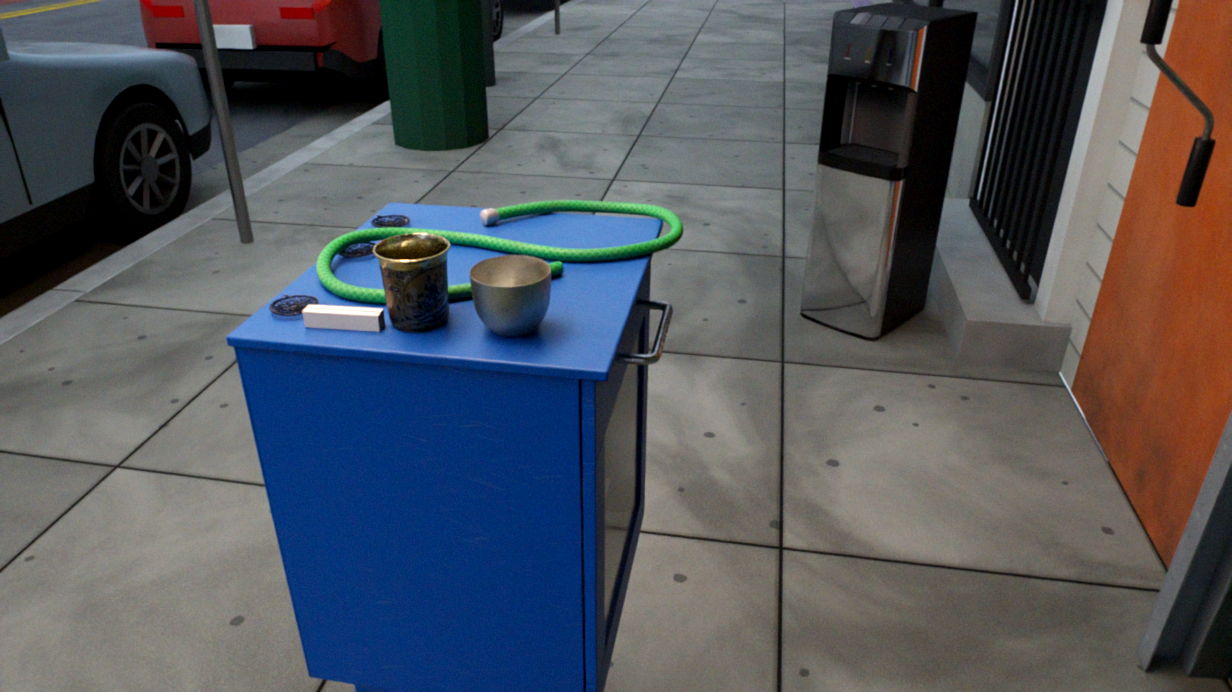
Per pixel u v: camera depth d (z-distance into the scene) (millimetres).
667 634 1828
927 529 2122
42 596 1916
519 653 1019
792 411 2597
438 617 1016
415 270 842
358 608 1034
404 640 1045
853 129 2938
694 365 2844
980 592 1931
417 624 1028
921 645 1797
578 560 935
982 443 2447
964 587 1946
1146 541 2077
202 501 2218
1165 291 2124
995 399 2655
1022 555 2037
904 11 2707
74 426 2523
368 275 1006
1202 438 1891
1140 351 2234
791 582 1963
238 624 1849
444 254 858
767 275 3491
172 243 3810
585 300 946
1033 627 1838
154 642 1802
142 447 2431
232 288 3385
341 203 4276
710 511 2186
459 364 835
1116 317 2402
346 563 1003
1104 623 1846
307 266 3577
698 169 4772
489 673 1045
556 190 4448
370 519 964
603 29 9311
